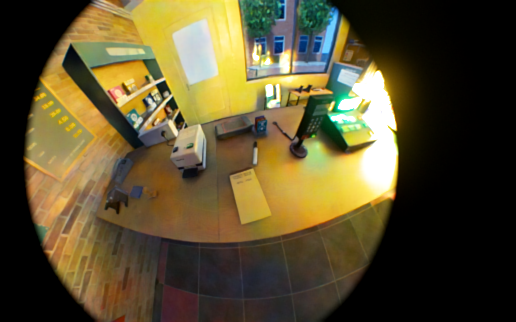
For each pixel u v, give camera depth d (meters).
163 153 0.643
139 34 1.019
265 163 0.375
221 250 0.895
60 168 0.314
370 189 0.146
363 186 0.165
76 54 0.260
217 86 1.892
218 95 2.042
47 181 0.238
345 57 0.882
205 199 0.363
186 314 0.536
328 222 0.651
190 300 0.625
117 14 0.568
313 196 0.238
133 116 0.957
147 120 0.987
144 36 1.060
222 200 0.342
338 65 0.994
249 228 0.260
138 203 0.442
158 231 0.328
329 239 0.563
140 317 0.430
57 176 0.292
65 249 0.239
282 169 0.334
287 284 0.512
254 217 0.264
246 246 0.851
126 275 0.540
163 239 1.115
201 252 0.929
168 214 0.364
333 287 0.320
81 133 0.463
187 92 1.969
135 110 0.981
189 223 0.322
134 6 0.666
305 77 1.488
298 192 0.266
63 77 0.291
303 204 0.239
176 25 1.023
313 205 0.224
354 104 0.239
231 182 0.359
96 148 0.593
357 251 0.359
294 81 1.611
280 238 0.782
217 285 0.683
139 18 0.832
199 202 0.362
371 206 0.457
